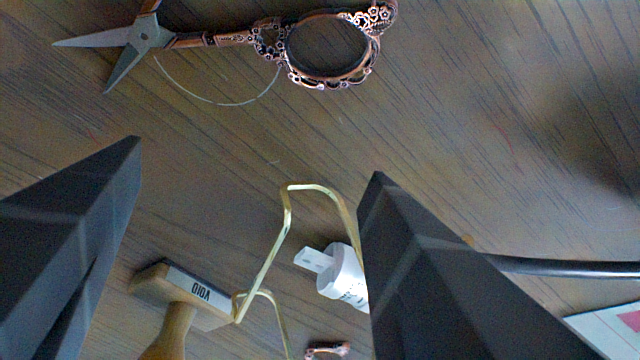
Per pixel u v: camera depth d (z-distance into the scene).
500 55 0.168
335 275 0.241
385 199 0.075
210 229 0.263
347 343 0.343
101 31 0.177
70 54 0.188
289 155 0.214
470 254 0.065
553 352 0.053
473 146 0.199
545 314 0.058
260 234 0.262
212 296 0.299
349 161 0.213
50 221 0.052
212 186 0.236
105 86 0.198
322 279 0.248
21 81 0.201
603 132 0.187
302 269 0.283
